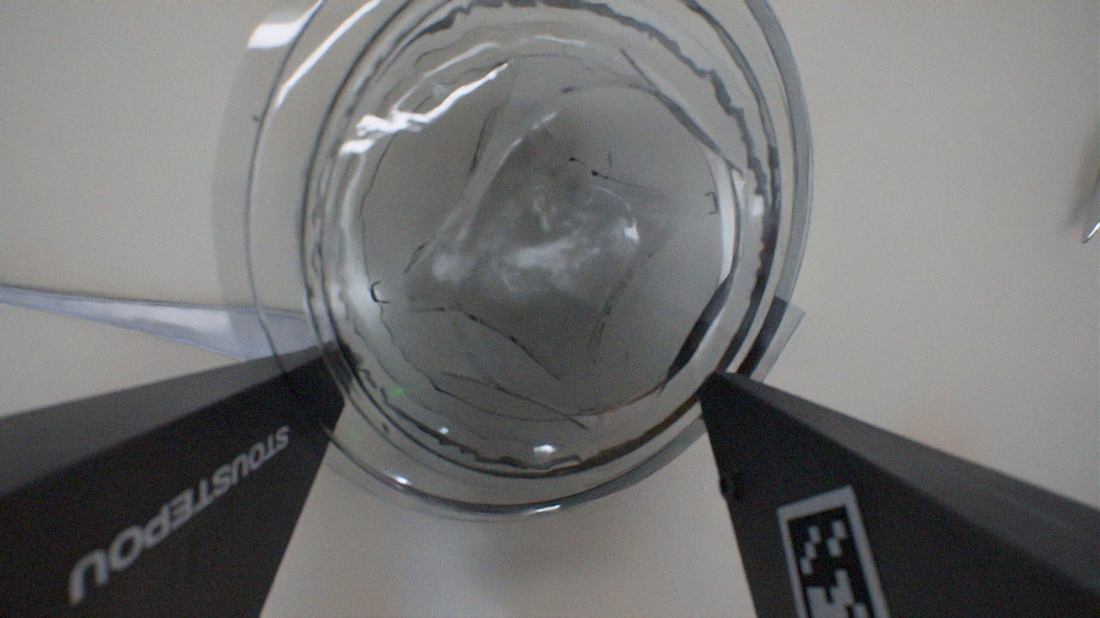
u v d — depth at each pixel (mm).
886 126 164
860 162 165
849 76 161
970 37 162
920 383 179
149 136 146
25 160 144
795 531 72
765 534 81
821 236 168
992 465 186
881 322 174
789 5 156
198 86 145
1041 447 187
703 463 176
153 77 143
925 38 161
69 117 143
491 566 174
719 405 103
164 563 54
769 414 82
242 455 68
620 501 175
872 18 159
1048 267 176
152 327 148
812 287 170
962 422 182
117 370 154
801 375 174
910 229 170
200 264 152
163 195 148
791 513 73
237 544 69
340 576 170
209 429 60
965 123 166
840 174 165
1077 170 172
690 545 180
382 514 168
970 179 169
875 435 69
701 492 177
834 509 64
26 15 139
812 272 169
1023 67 165
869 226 169
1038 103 168
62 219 147
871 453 61
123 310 146
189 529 58
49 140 143
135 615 50
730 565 182
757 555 83
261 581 76
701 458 175
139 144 146
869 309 173
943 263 173
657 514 177
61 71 141
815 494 68
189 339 151
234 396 65
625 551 178
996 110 167
